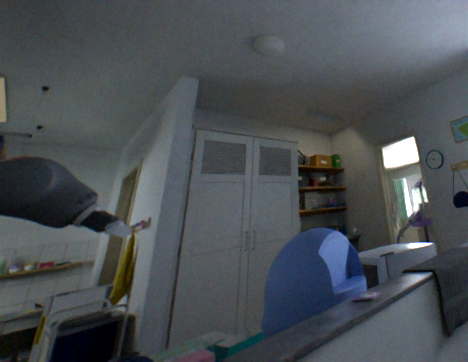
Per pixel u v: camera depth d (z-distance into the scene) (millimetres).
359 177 4189
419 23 2443
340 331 733
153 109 3137
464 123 3259
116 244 3183
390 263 1502
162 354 879
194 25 2058
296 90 3241
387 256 1510
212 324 2099
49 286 3166
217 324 2123
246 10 2001
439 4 2256
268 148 3032
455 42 2816
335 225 3955
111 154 4001
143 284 1971
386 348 848
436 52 2938
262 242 2610
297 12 2096
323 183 4065
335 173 4537
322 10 2117
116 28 1972
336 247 1219
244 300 2319
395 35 2551
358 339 781
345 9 2144
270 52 2368
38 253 3189
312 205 3807
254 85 2989
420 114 3710
